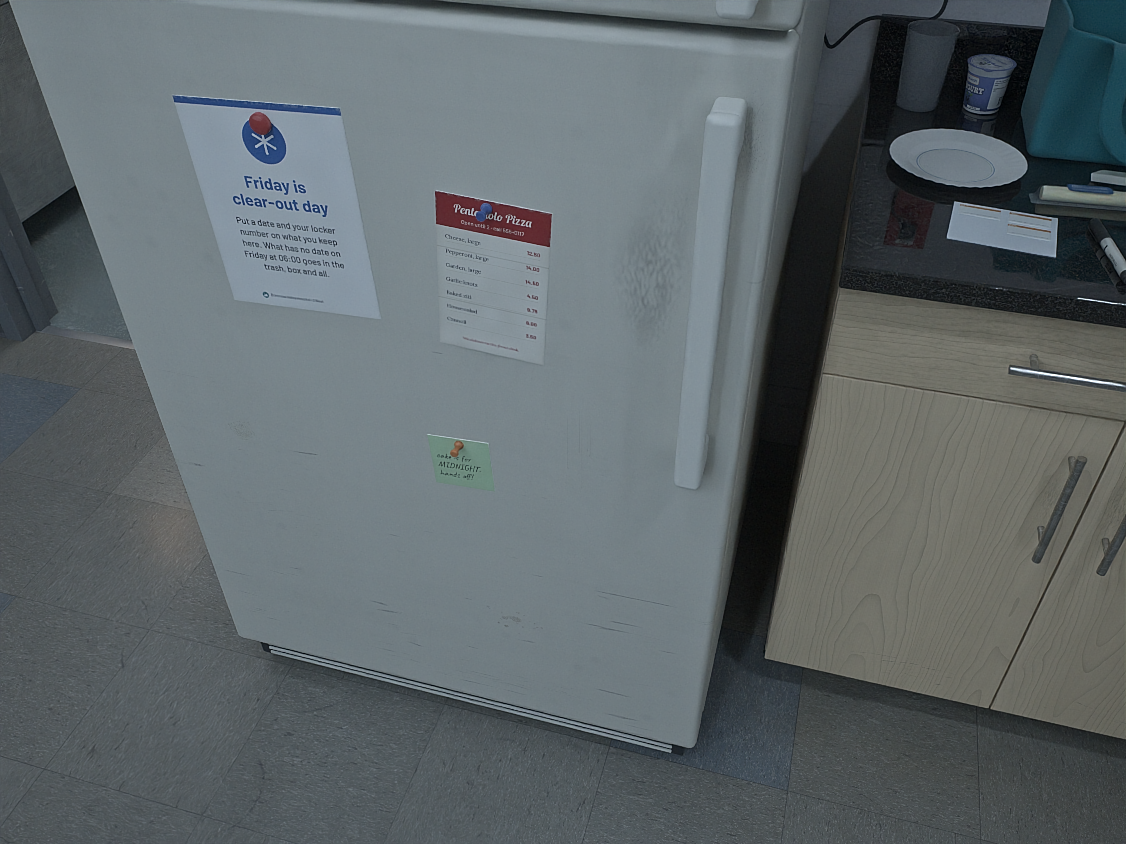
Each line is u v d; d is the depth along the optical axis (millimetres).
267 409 1338
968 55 1523
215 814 1602
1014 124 1452
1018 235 1200
